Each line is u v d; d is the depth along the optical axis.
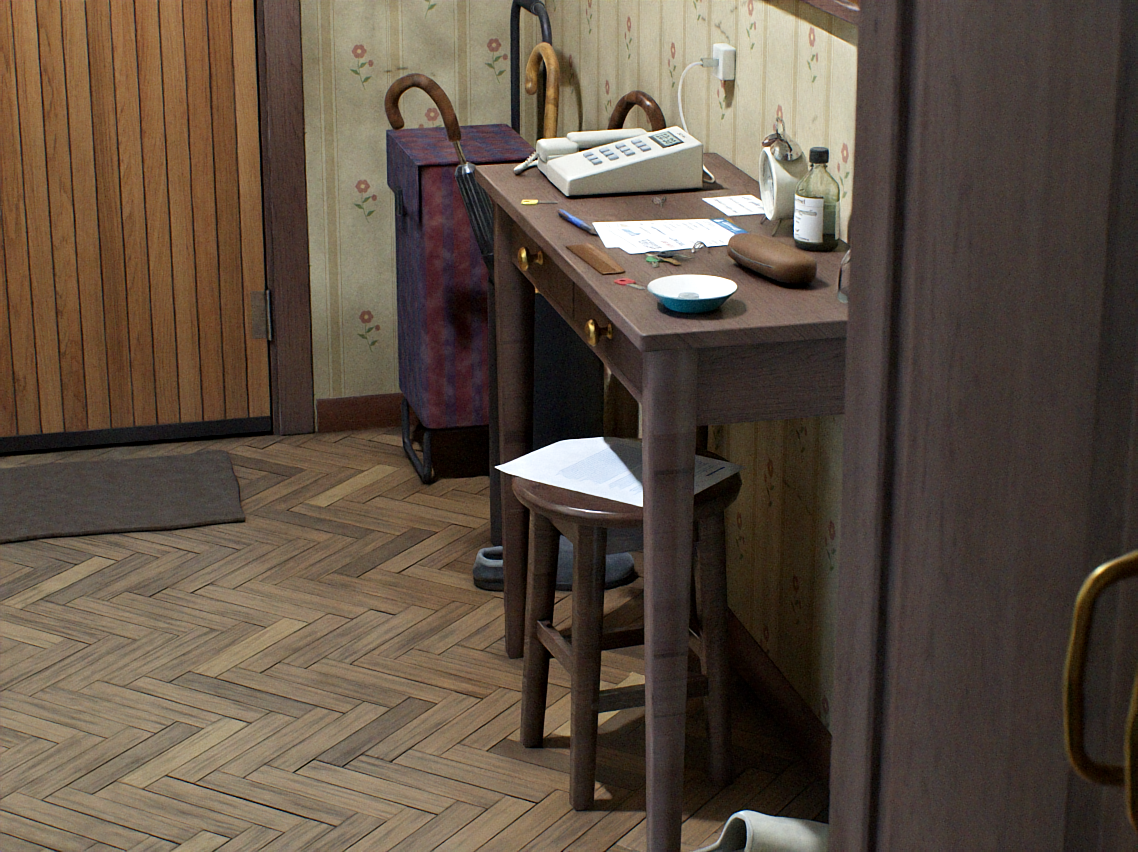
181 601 4.112
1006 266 1.444
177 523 4.431
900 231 1.616
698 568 3.389
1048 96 1.370
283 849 3.299
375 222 4.844
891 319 1.637
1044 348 1.402
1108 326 1.324
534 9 4.454
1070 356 1.369
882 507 1.680
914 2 1.566
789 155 3.240
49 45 4.582
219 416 4.890
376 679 3.818
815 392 2.972
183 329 4.816
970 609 1.539
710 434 3.937
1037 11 1.374
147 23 4.615
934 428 1.574
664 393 2.906
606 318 3.149
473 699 3.749
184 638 3.967
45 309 4.736
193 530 4.425
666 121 4.037
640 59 4.159
